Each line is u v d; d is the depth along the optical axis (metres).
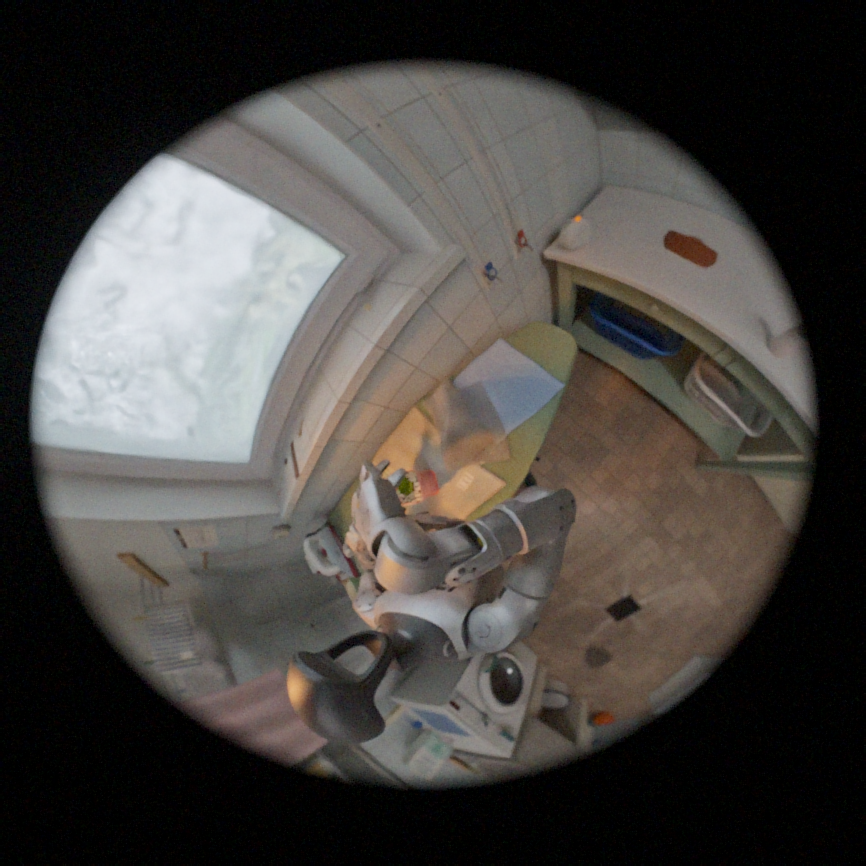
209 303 0.218
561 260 0.379
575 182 0.219
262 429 0.492
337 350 0.446
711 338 0.168
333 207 0.215
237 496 0.496
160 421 0.254
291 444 0.532
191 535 0.333
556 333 0.346
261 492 0.583
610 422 0.857
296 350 0.415
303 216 0.203
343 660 0.587
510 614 0.142
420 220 0.231
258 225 0.186
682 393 0.484
